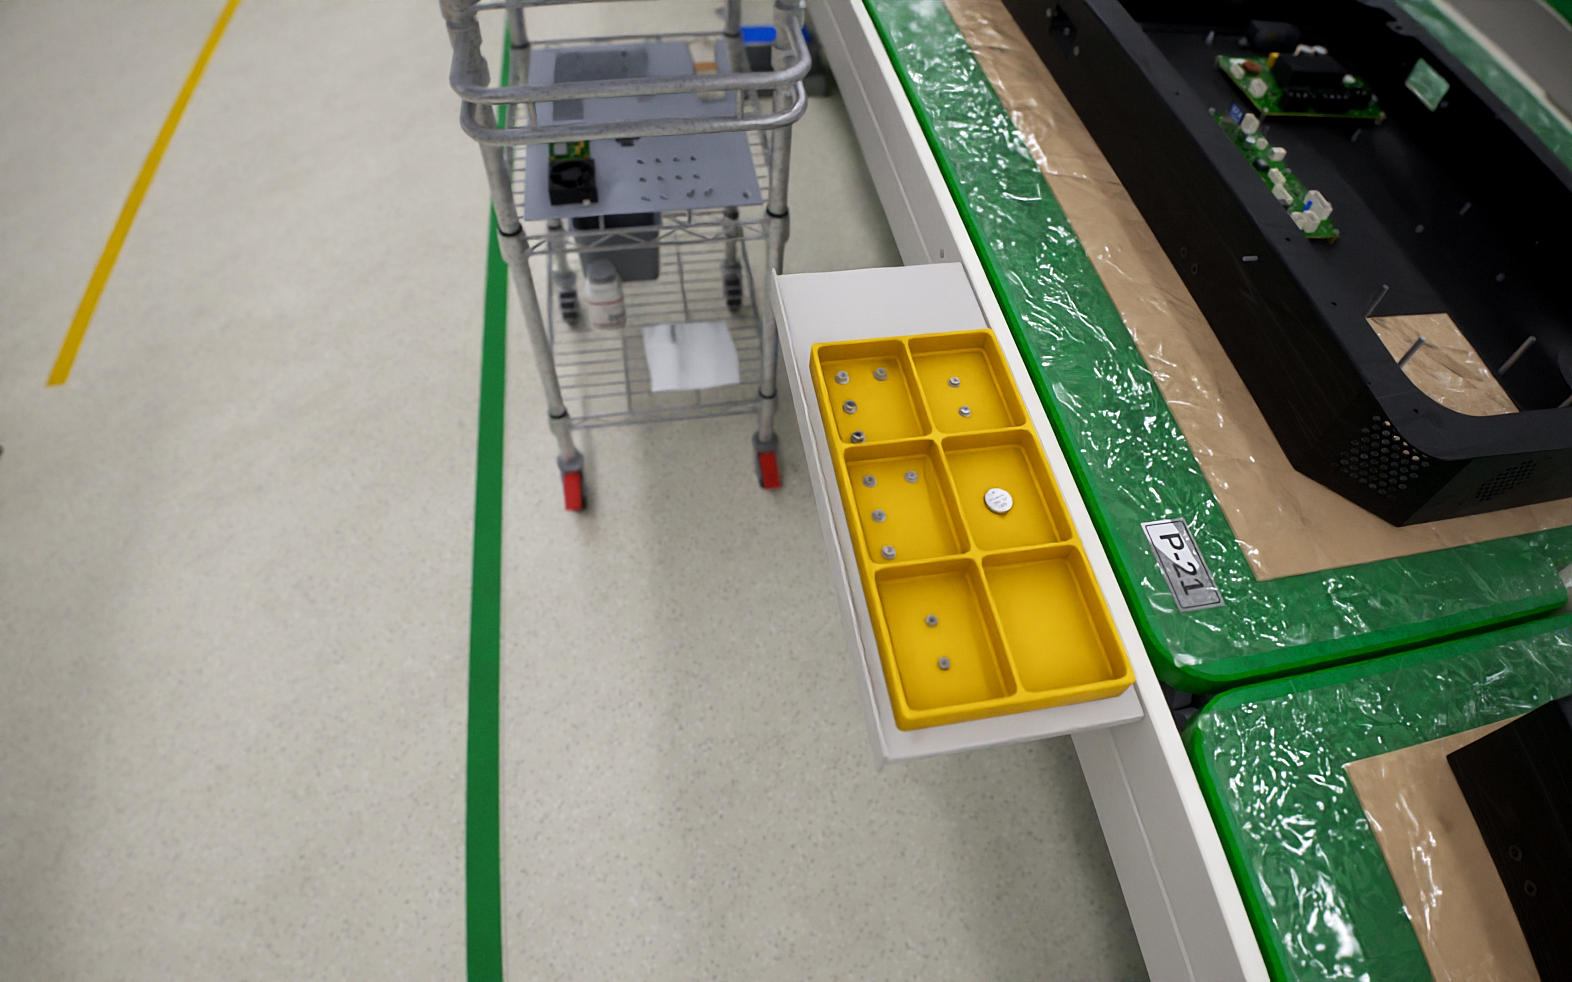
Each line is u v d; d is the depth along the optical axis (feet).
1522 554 1.964
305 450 5.063
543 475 5.067
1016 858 3.996
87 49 7.686
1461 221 2.728
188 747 4.010
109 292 5.737
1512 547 1.974
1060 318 2.313
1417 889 1.491
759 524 4.964
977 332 2.201
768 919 3.785
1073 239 2.509
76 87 7.277
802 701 4.376
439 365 5.502
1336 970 1.417
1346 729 1.685
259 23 7.943
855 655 1.782
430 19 8.028
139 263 5.918
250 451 5.034
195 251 6.010
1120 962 3.746
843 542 1.908
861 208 6.664
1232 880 1.525
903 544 1.899
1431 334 2.384
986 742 1.669
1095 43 2.687
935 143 2.749
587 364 5.580
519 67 4.323
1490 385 2.283
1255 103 2.958
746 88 2.647
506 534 4.824
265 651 4.330
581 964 3.626
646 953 3.671
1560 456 1.814
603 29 8.020
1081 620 1.818
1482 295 2.504
